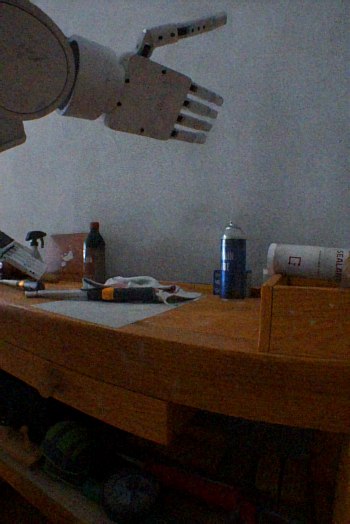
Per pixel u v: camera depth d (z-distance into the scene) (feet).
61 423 1.912
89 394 1.252
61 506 1.510
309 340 0.811
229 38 2.454
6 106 0.525
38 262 1.751
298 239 2.293
